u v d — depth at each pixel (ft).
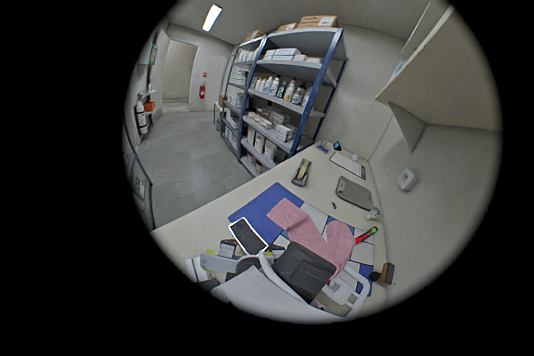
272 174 1.245
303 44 2.607
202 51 3.836
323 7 1.875
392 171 1.479
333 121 3.471
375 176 2.060
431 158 0.696
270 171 1.280
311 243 0.564
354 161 2.699
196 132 4.030
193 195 1.580
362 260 0.419
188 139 3.198
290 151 2.578
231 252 0.182
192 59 4.578
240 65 3.524
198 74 4.697
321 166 1.908
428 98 0.506
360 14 1.708
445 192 0.332
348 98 3.125
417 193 0.678
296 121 4.103
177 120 3.487
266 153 3.284
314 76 2.705
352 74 2.910
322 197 1.179
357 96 2.989
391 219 0.808
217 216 0.443
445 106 0.386
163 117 2.510
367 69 2.662
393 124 2.336
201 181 2.199
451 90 0.233
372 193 1.531
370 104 2.856
